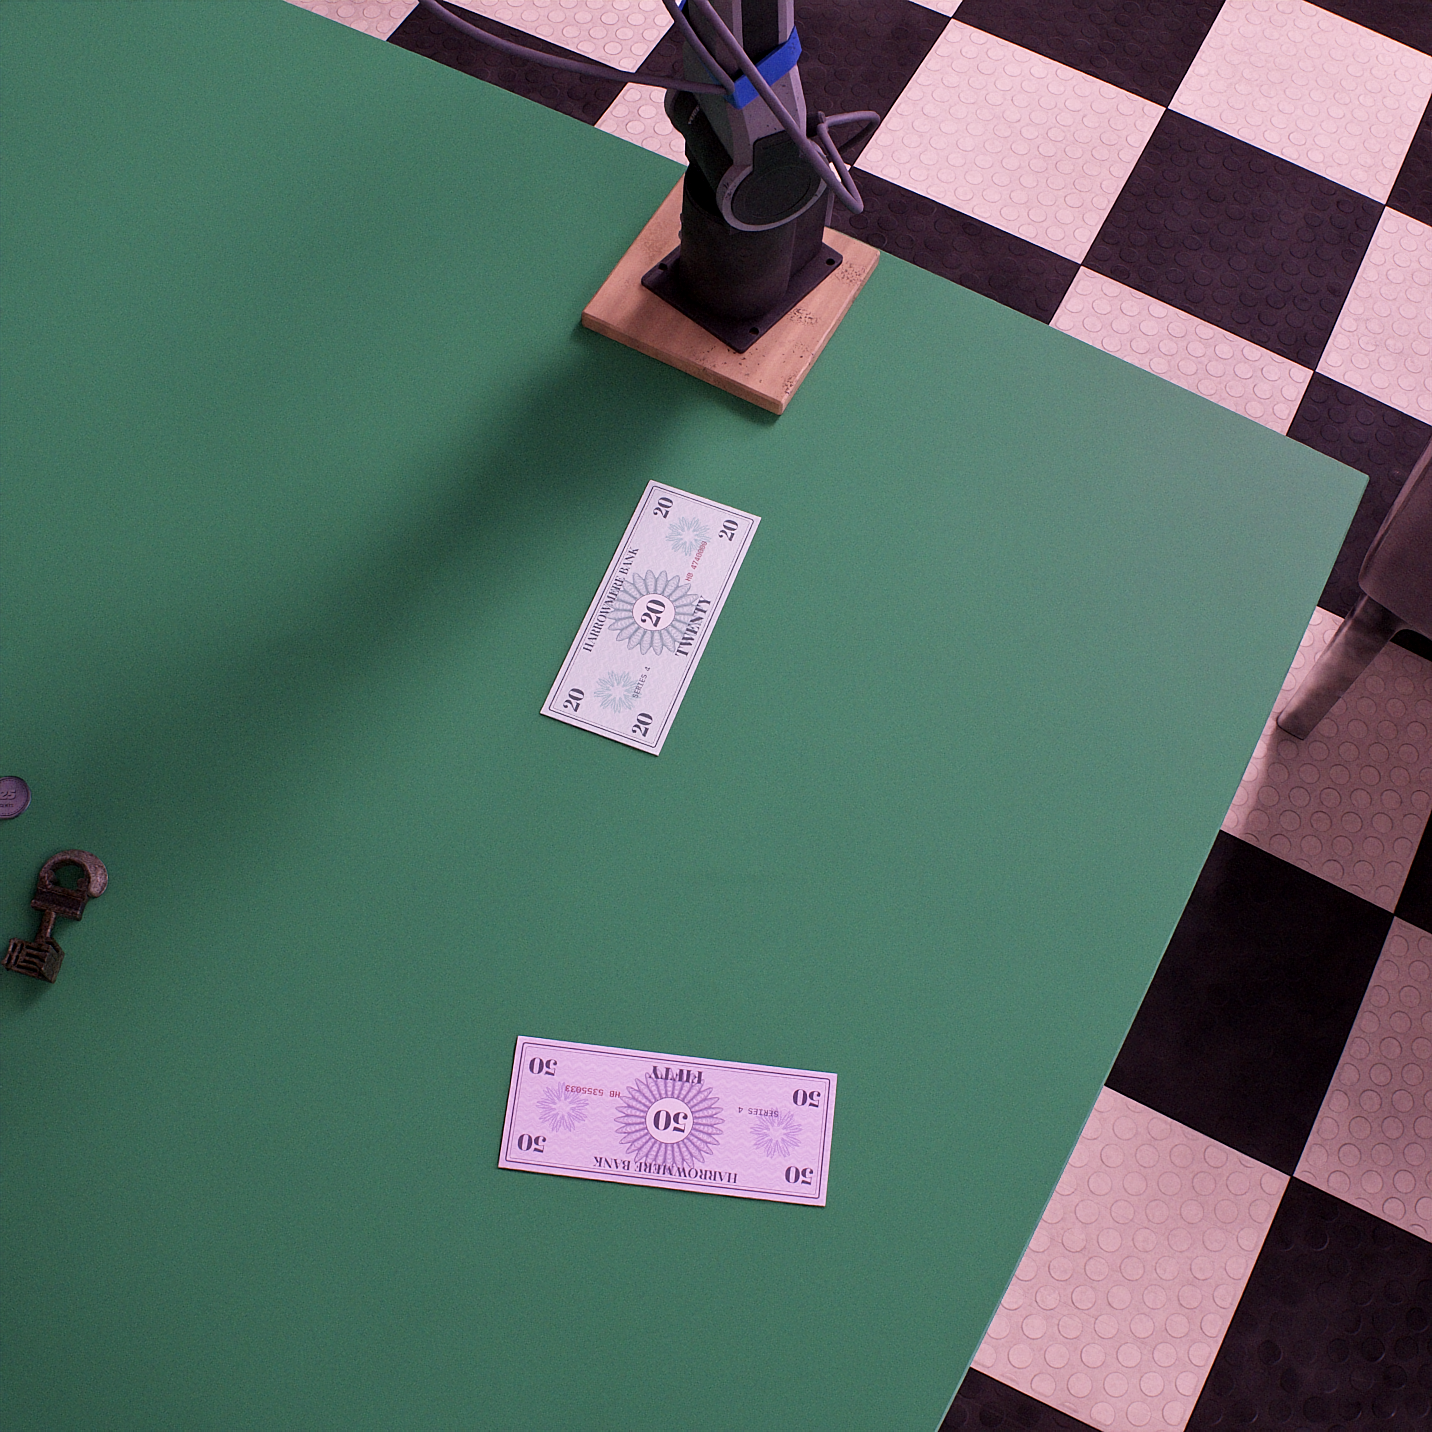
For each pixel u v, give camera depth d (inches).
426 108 47.80
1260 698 41.64
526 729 40.41
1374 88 96.42
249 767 39.70
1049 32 96.59
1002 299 88.64
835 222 90.12
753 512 43.01
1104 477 43.93
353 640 41.11
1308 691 76.46
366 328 44.69
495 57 93.78
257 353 44.25
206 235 45.71
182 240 45.62
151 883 38.47
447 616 41.48
